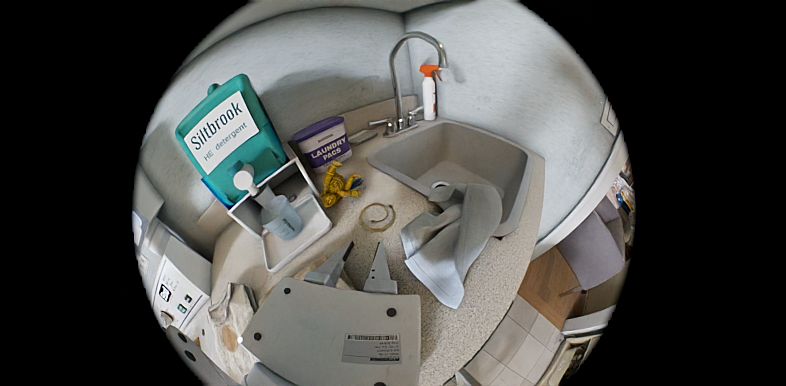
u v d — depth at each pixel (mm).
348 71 333
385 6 154
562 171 234
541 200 191
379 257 140
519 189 215
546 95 150
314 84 304
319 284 109
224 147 113
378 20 216
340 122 301
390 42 312
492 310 117
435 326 124
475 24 126
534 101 199
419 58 379
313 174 369
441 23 189
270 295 83
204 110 60
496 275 143
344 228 234
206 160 97
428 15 178
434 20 189
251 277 192
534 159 276
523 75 168
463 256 135
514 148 329
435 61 350
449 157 582
